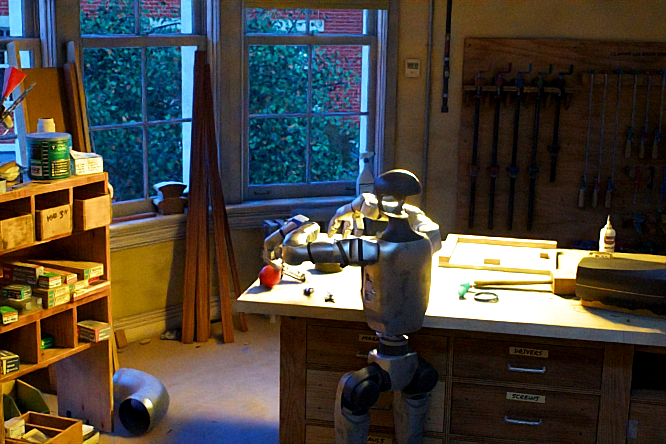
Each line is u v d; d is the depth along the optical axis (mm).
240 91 5685
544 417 3260
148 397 4301
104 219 4056
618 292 3201
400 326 3038
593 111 5953
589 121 5854
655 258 3929
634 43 5853
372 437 3392
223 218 5636
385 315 2998
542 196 6081
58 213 3857
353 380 3054
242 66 5679
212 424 4426
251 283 5967
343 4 5763
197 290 5469
